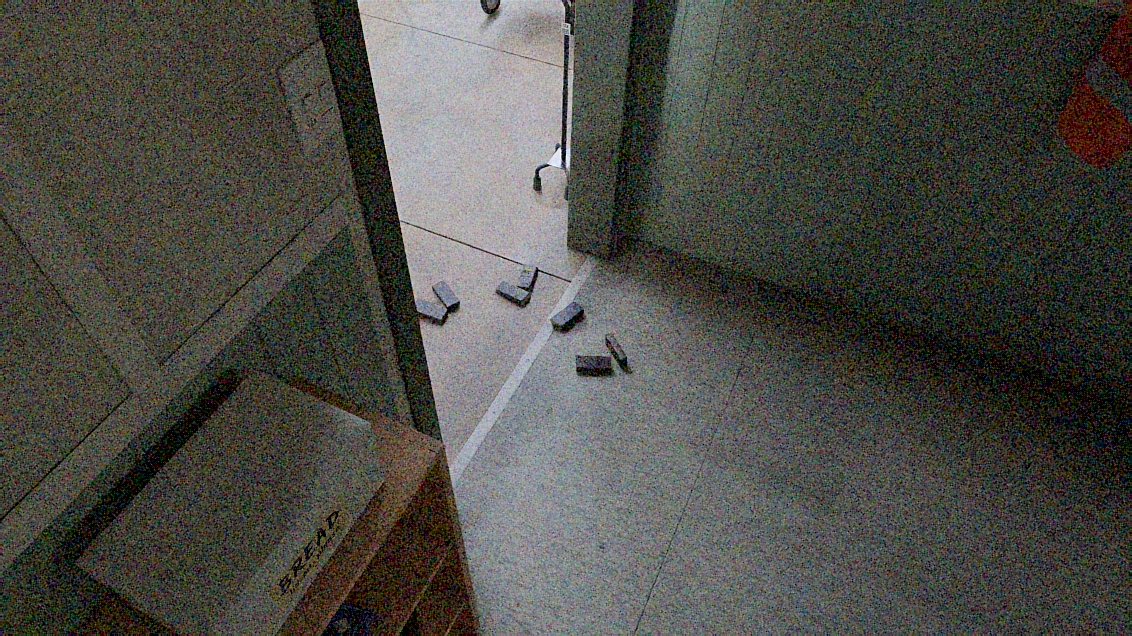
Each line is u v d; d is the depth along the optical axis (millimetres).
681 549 1802
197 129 719
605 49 1905
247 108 770
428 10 3587
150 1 623
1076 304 1966
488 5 3516
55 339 653
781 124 1991
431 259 2448
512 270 2421
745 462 1965
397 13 3562
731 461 1966
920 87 1757
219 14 694
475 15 3561
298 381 1013
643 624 1681
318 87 842
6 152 550
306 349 1019
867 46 1746
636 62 1932
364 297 1113
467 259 2451
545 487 1906
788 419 2058
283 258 901
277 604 771
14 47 534
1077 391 2138
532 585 1737
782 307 2336
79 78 589
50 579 735
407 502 908
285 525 738
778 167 2089
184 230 749
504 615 1689
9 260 588
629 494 1897
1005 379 2163
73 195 621
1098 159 1545
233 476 773
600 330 2259
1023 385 2150
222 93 732
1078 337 2033
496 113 3013
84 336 680
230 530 733
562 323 2240
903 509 1881
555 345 2217
